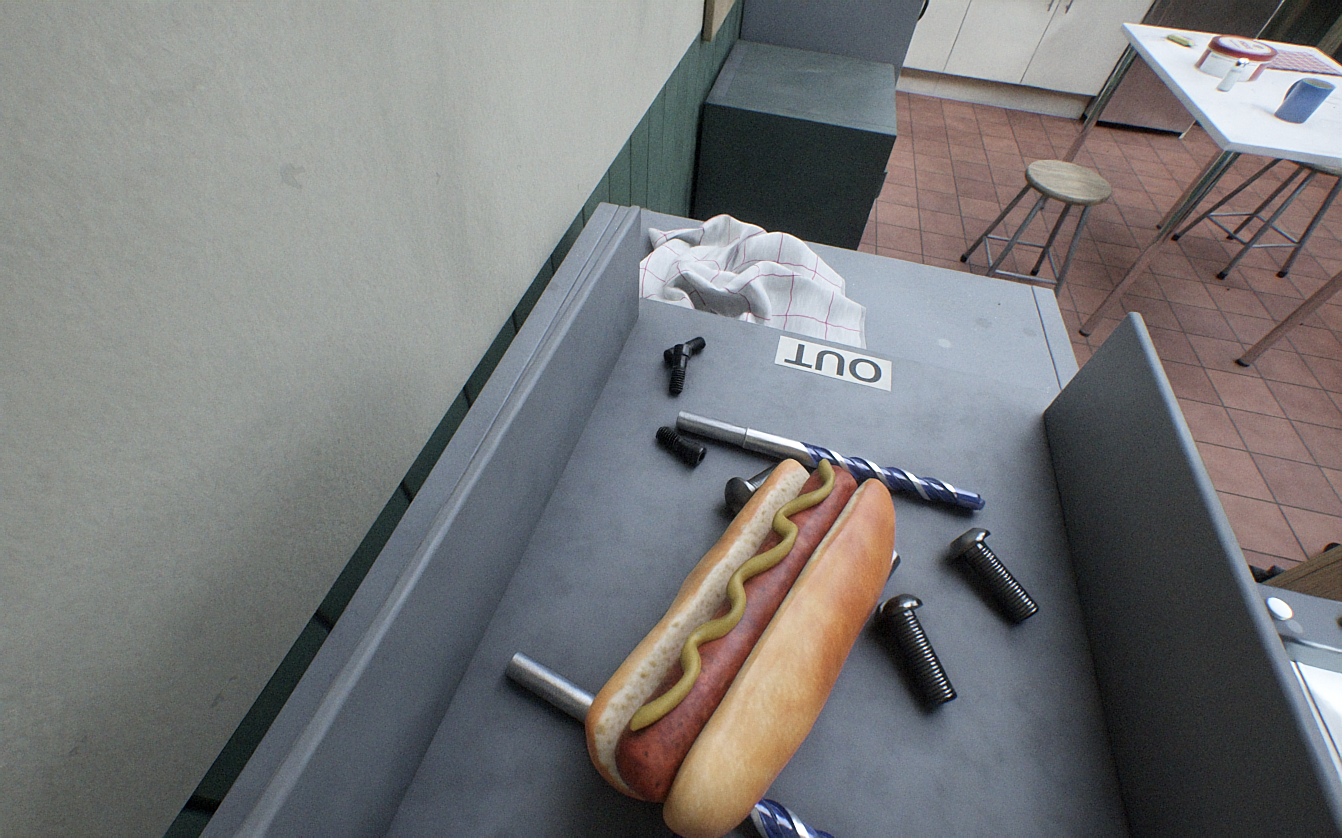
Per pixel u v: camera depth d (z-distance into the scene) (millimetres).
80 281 185
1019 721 225
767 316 480
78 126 176
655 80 818
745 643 185
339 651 302
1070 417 304
